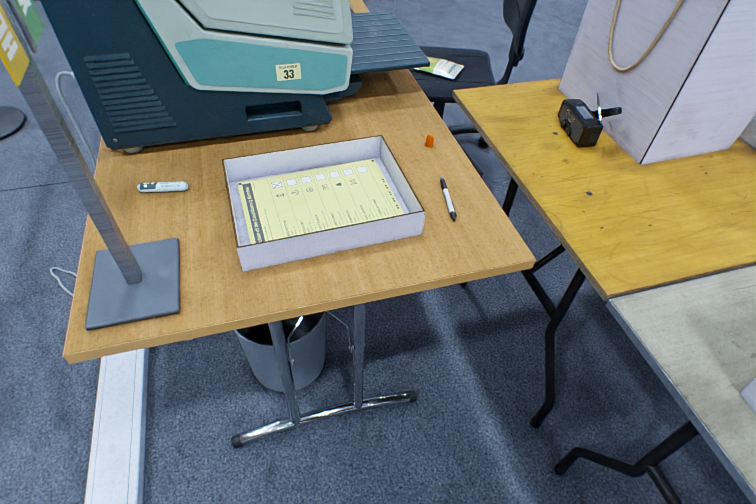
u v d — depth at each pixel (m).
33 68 0.531
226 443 1.348
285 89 1.017
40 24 0.558
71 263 1.770
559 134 1.109
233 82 0.974
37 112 0.559
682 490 1.310
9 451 1.311
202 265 0.844
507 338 1.621
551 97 1.224
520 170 1.010
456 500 1.271
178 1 0.860
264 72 0.977
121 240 0.731
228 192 0.888
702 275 0.836
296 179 0.992
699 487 1.317
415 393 1.439
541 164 1.028
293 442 1.357
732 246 0.879
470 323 1.657
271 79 0.991
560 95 1.232
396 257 0.874
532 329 1.650
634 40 0.990
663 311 0.772
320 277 0.836
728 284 0.816
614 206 0.943
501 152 1.052
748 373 0.700
